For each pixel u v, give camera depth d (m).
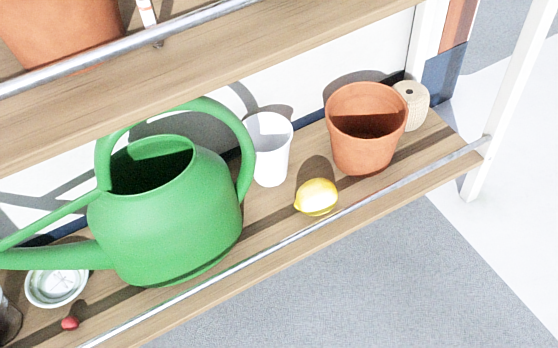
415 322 0.888
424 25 0.906
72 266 0.729
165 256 0.731
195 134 0.860
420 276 0.937
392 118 0.884
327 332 0.887
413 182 0.889
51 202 0.810
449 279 0.930
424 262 0.952
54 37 0.443
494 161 1.078
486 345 0.858
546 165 1.064
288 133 0.854
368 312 0.903
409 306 0.905
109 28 0.476
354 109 0.910
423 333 0.876
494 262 0.945
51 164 0.758
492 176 1.056
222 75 0.472
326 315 0.904
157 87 0.467
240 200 0.828
